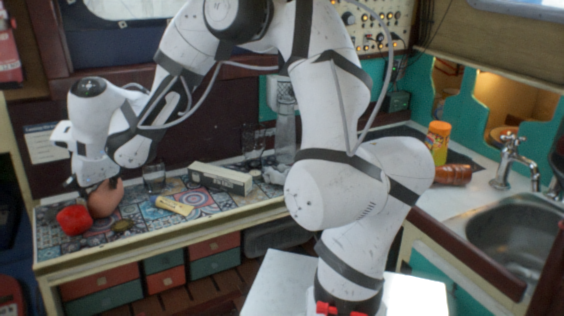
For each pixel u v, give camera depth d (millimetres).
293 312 834
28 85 1084
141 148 851
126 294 1230
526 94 1648
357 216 590
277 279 912
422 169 634
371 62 1593
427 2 1544
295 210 579
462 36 1462
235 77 1328
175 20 777
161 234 1065
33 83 1088
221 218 1137
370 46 1546
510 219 1218
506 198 1220
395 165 610
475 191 1250
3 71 969
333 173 567
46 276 965
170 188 1275
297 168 587
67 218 1025
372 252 651
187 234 1107
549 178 1271
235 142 1436
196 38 761
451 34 1500
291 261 964
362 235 665
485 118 1421
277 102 1459
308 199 560
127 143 839
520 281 877
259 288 888
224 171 1276
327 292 697
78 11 1100
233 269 1392
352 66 621
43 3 1012
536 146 1287
